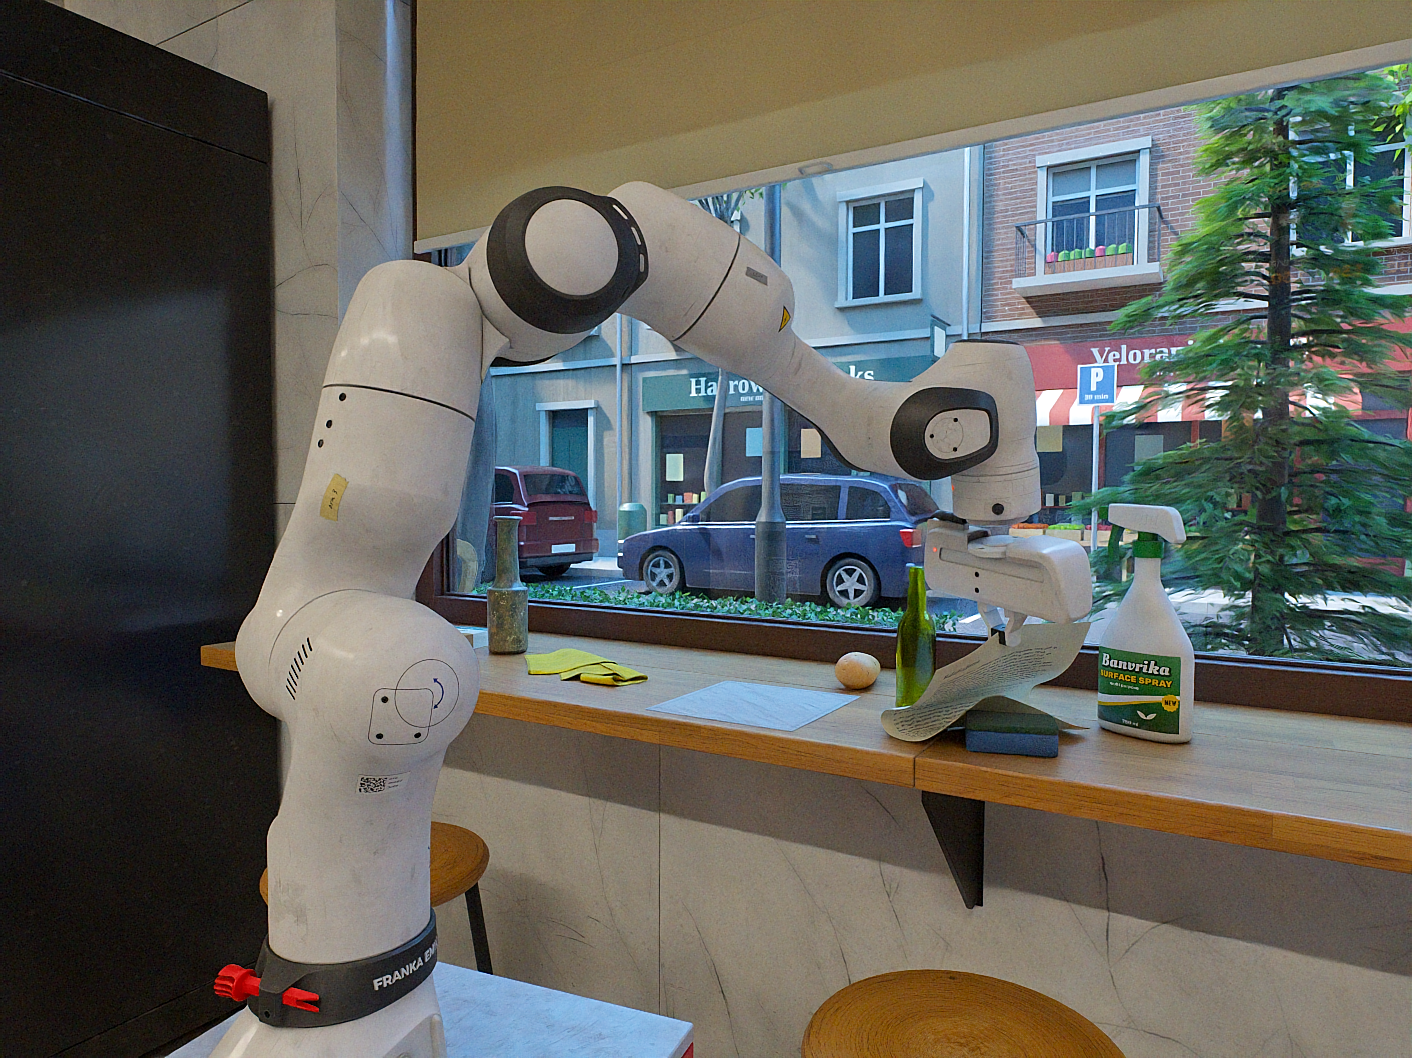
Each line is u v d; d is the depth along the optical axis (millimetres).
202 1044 741
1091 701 1215
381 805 597
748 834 1369
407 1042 619
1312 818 774
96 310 1614
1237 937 1041
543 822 1580
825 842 1304
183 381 1750
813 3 1446
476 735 1657
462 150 1851
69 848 1597
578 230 621
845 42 1421
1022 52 1285
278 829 606
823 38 1439
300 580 639
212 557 1808
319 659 560
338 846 597
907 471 850
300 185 1867
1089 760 941
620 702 1197
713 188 1542
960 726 1061
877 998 942
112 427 1642
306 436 1882
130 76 1654
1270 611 2868
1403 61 1061
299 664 573
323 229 1834
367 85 1864
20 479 1520
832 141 1437
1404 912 960
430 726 562
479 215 1832
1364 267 3137
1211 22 1165
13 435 1510
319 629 579
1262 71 1131
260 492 1893
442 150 1880
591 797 1523
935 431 831
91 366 1610
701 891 1416
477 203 1834
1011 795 902
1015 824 1166
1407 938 959
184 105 1739
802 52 1459
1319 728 1075
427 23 1895
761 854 1359
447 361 639
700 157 1562
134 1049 1699
